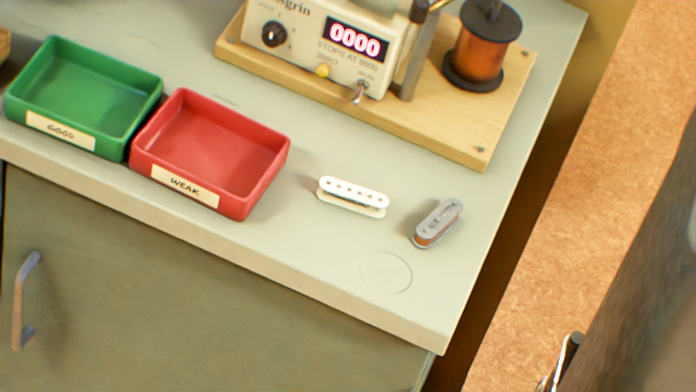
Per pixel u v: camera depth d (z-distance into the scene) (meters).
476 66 1.455
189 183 1.308
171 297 1.426
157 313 1.452
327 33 1.395
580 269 2.632
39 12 1.441
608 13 1.633
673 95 3.012
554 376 2.265
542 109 1.512
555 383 2.151
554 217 2.703
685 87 3.038
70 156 1.327
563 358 2.230
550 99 1.526
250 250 1.308
